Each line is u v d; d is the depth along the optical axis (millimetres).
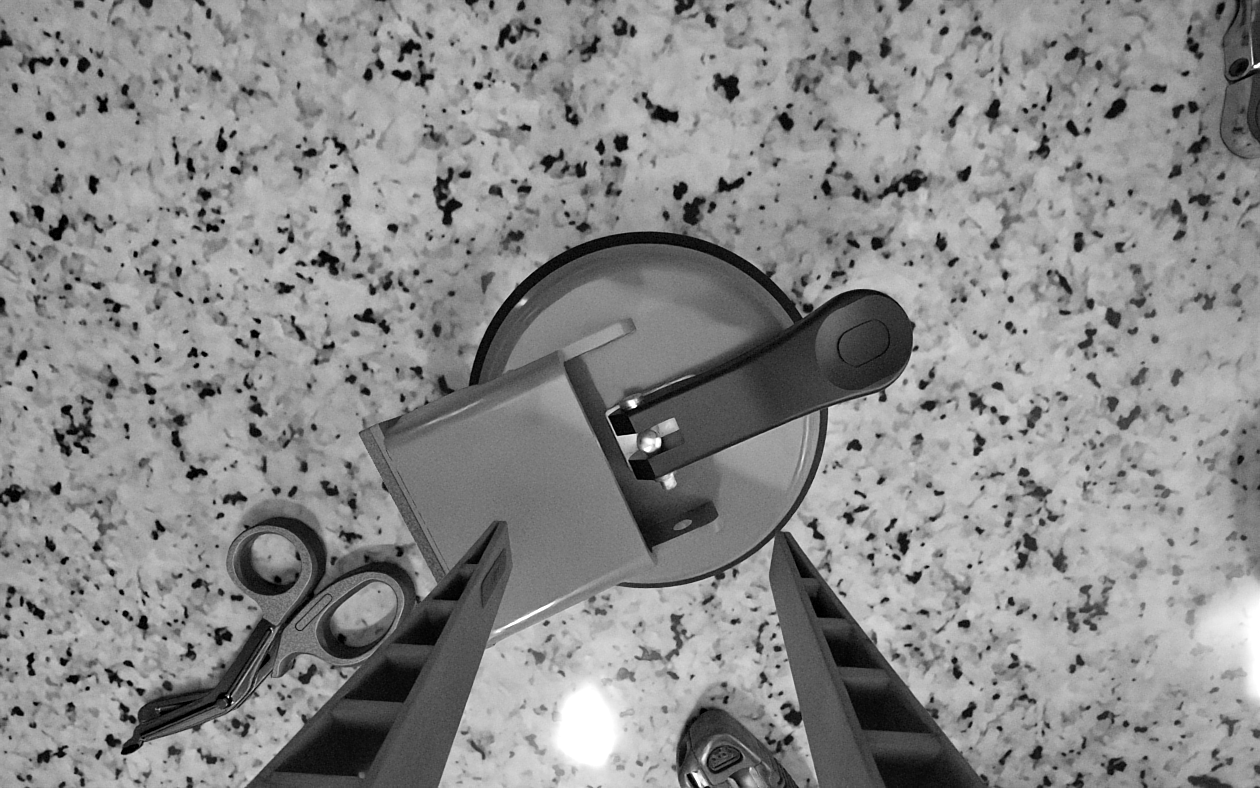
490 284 235
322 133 228
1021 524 246
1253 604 249
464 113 225
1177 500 243
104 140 230
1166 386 236
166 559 257
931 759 83
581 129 225
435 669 96
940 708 260
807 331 181
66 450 250
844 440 242
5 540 258
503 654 261
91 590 260
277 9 221
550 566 180
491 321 232
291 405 245
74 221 235
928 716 86
